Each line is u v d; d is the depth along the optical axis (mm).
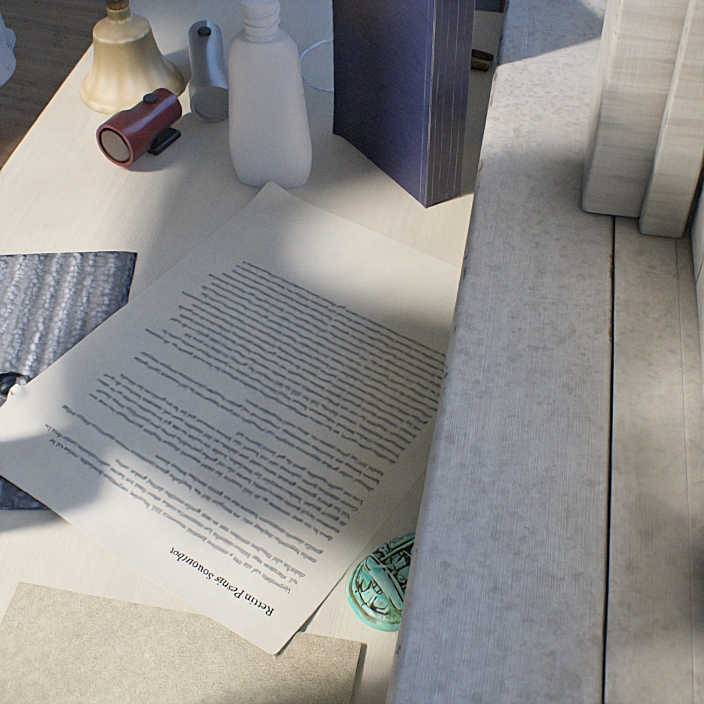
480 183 547
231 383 576
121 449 544
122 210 688
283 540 504
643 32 449
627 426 429
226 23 865
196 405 566
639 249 508
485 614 369
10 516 516
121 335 602
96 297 624
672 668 353
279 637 463
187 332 605
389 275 637
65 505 514
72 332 603
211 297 626
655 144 489
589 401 439
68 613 473
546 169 555
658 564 382
